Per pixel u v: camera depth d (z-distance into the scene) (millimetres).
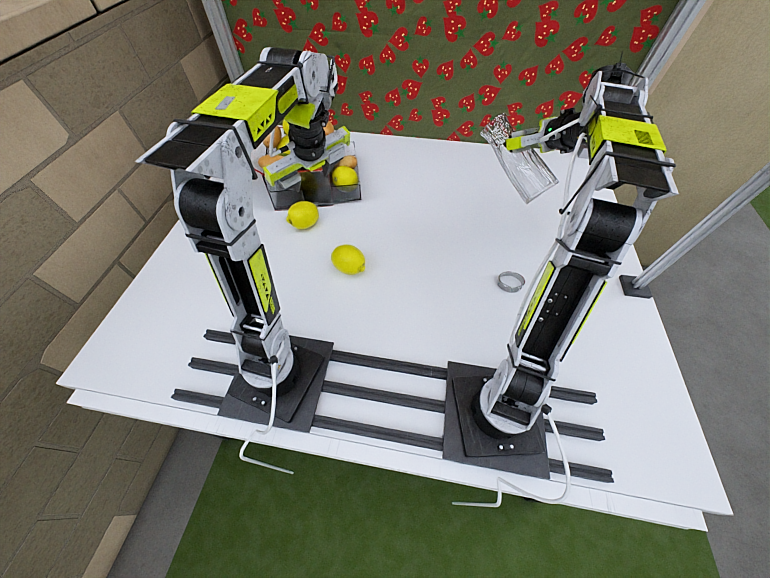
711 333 1598
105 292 941
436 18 889
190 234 367
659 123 1222
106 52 847
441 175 1057
